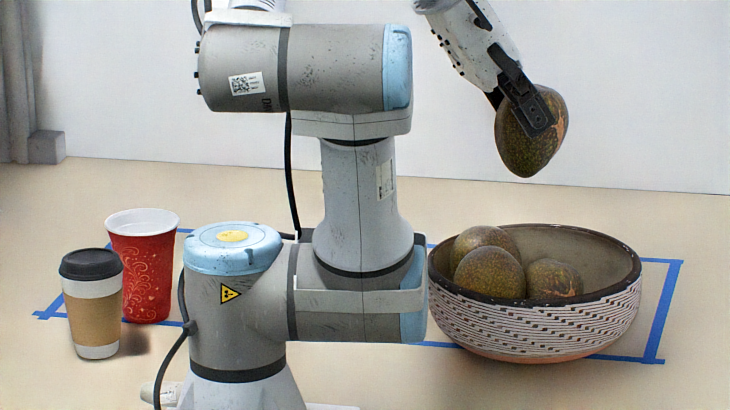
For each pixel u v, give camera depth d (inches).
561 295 84.84
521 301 81.75
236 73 69.16
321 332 75.08
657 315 89.51
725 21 100.12
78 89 109.17
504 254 83.71
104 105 109.15
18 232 100.34
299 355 86.49
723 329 88.04
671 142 102.80
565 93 103.19
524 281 84.04
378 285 73.67
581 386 83.18
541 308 81.68
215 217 101.67
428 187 104.99
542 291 84.75
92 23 107.71
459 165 105.77
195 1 73.91
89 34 107.96
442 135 105.42
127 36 107.51
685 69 101.38
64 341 88.31
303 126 70.31
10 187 106.28
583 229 88.68
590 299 82.06
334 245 73.41
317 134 70.38
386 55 68.70
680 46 101.05
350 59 68.81
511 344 82.49
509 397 82.38
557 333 82.12
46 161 109.36
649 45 101.38
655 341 87.01
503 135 83.25
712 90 101.43
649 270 94.25
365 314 74.37
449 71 104.17
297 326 74.94
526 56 102.99
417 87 104.85
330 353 86.61
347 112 69.57
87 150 110.27
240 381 75.84
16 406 82.56
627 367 84.74
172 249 89.31
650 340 87.12
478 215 101.17
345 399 82.52
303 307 74.47
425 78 104.59
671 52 101.25
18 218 102.11
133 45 107.60
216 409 76.00
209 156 108.77
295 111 70.01
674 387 82.91
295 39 69.24
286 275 74.67
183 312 75.81
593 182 104.44
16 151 109.52
